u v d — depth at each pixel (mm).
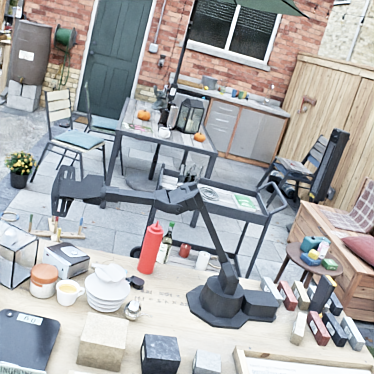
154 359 950
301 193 5365
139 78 6416
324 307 1397
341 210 3995
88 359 932
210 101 6044
